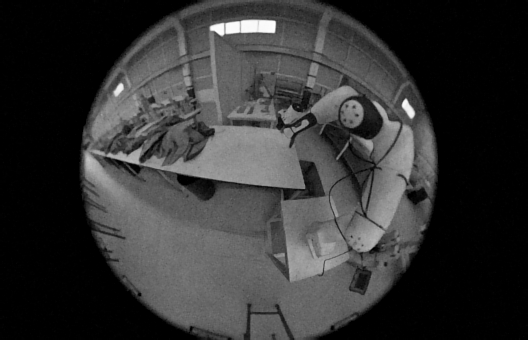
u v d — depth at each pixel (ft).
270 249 2.682
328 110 0.822
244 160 2.610
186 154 2.534
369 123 0.367
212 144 3.039
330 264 0.957
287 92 15.802
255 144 3.136
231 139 3.273
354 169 5.127
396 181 0.275
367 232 0.381
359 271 1.251
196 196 3.824
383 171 0.371
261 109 5.170
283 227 1.550
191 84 15.077
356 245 0.416
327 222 1.133
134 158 2.372
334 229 0.895
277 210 2.026
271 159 2.705
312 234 1.280
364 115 0.369
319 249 1.055
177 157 2.506
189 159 2.515
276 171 2.425
